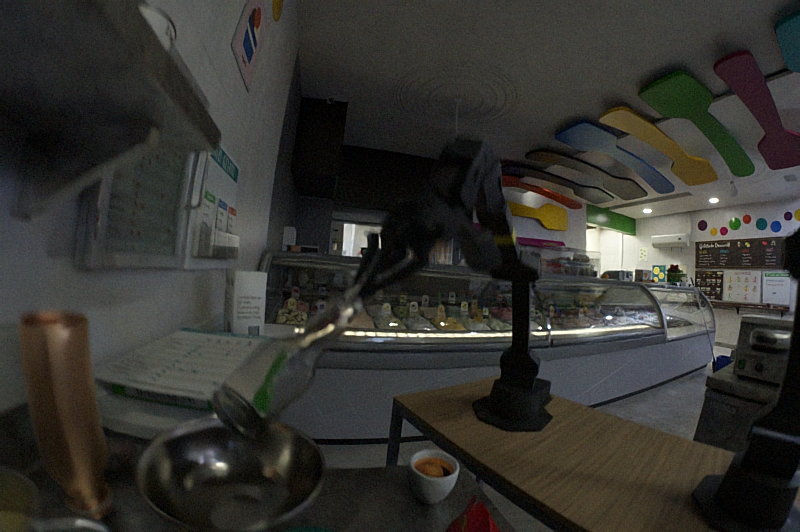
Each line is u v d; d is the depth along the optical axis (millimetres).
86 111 198
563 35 1617
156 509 155
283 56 1684
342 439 1744
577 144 3077
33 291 248
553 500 329
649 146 2655
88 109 195
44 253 268
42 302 265
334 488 329
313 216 4299
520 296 591
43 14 76
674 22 1047
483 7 1562
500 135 3530
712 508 185
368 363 1703
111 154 238
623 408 2076
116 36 118
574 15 1392
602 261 7686
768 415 167
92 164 233
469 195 319
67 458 153
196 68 632
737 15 684
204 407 430
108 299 429
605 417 577
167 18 238
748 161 1819
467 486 339
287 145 2589
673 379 2517
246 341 706
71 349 175
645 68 1601
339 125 3111
